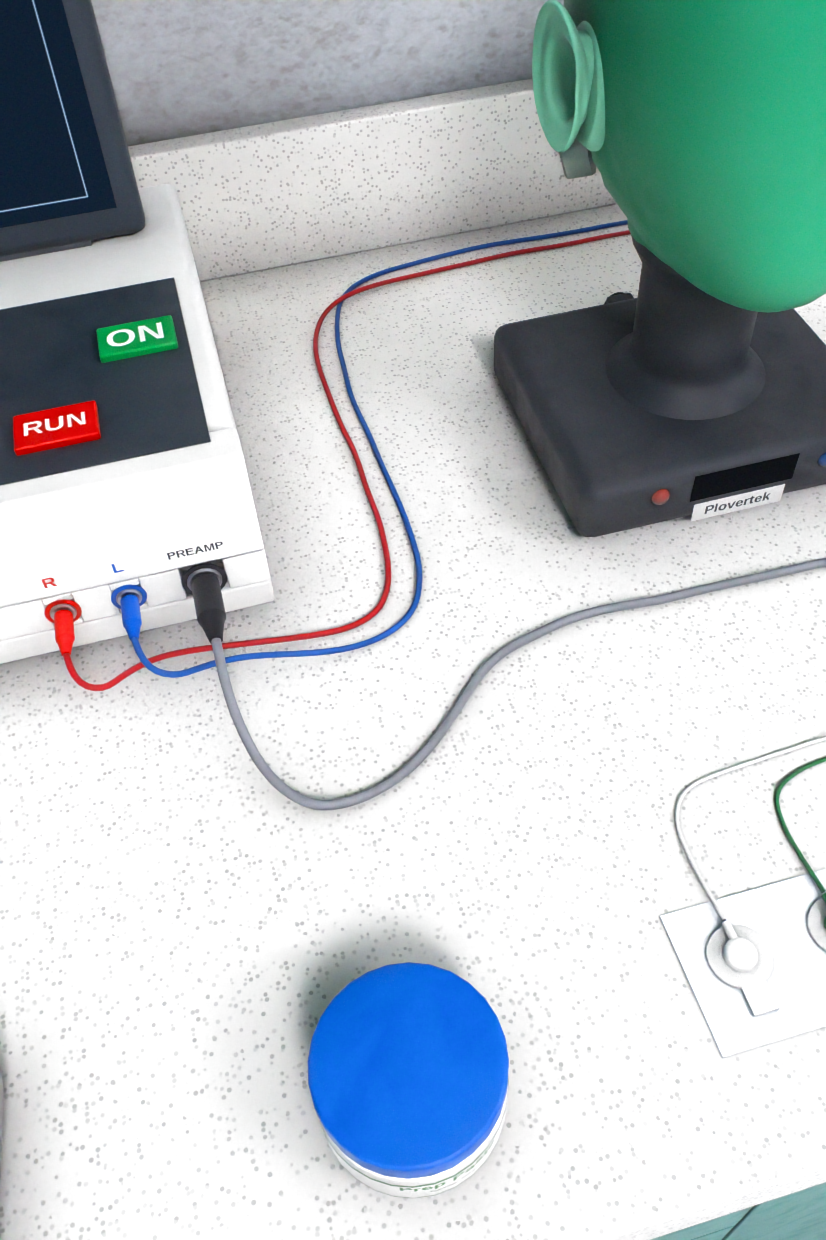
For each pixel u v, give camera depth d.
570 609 0.516
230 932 0.419
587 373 0.569
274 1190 0.359
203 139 0.651
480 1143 0.336
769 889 0.419
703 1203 0.351
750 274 0.431
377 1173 0.337
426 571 0.537
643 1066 0.380
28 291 0.533
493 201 0.725
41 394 0.476
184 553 0.476
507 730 0.473
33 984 0.409
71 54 0.506
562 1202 0.353
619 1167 0.359
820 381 0.556
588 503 0.517
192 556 0.479
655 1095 0.373
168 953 0.414
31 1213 0.358
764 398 0.549
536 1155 0.363
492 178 0.712
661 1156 0.361
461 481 0.578
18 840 0.449
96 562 0.467
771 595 0.517
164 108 0.644
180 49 0.622
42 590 0.470
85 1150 0.370
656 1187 0.355
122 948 0.416
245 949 0.414
